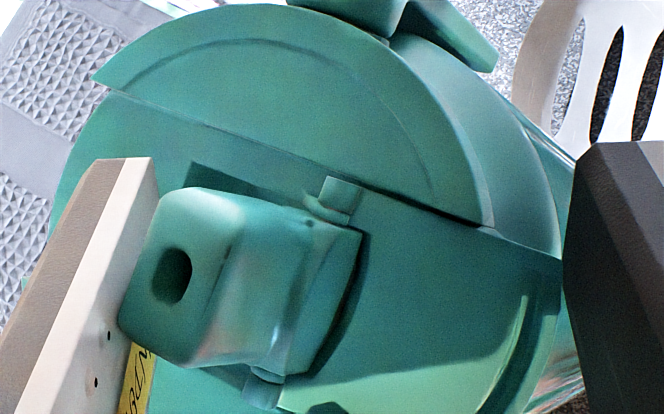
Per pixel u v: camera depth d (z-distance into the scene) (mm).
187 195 100
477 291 117
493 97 129
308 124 122
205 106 130
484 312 117
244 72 127
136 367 110
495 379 118
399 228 117
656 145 106
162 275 101
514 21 388
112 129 144
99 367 96
